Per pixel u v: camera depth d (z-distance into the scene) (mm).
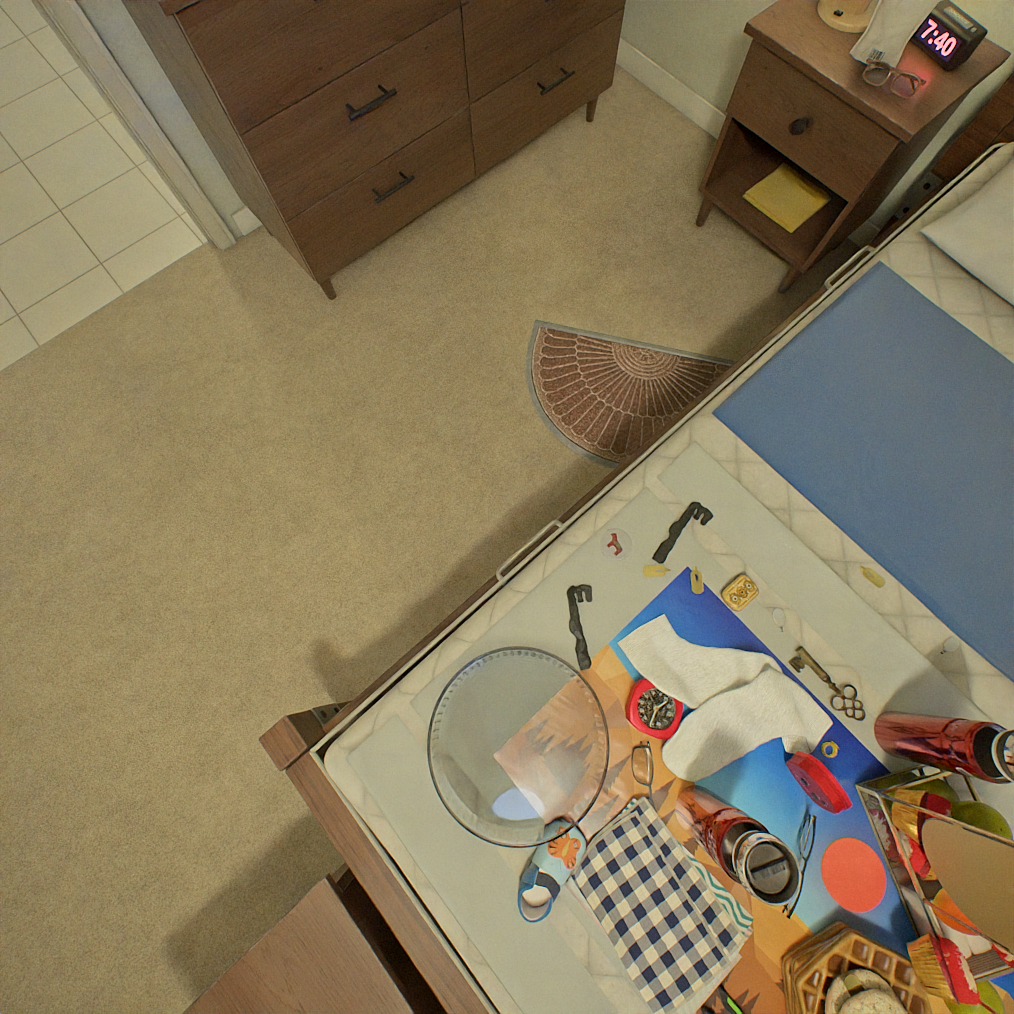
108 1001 1156
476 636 880
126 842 1247
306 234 1412
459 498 1505
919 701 852
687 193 1843
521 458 1543
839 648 876
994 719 845
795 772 795
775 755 824
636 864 774
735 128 1504
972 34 1119
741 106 1382
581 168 1875
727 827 630
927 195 1381
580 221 1804
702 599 896
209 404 1592
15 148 1897
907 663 870
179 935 1192
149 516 1486
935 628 887
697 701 838
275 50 1053
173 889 1219
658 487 959
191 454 1543
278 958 794
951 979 653
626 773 816
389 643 1385
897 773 809
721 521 941
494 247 1770
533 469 1533
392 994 782
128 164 1875
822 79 1185
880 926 758
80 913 1204
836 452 976
